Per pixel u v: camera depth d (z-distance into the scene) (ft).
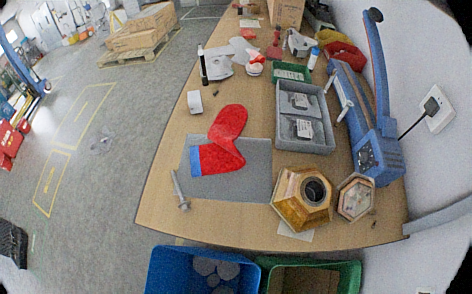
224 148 1.132
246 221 0.988
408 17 0.669
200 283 2.585
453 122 0.437
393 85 1.182
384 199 0.951
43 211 3.133
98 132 4.566
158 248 1.547
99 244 2.892
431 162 0.681
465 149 0.313
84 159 4.078
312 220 0.859
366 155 0.913
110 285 2.405
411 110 0.944
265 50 1.952
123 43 6.102
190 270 2.711
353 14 1.691
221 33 2.265
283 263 1.475
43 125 5.133
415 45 0.720
